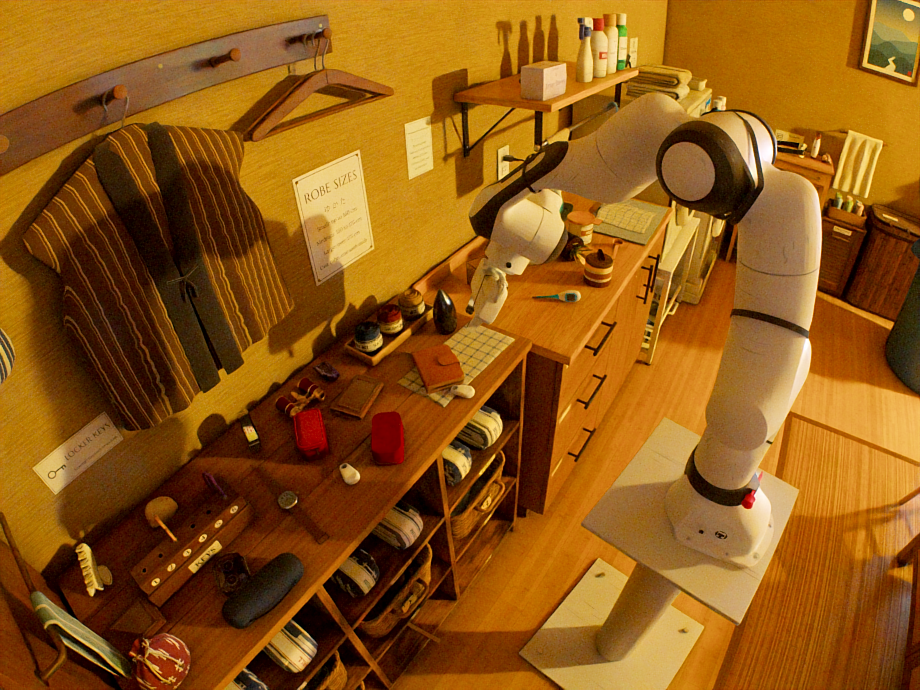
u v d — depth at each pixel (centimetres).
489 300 94.3
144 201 63.0
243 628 66.1
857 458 182.0
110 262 61.2
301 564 73.8
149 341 70.5
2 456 59.2
